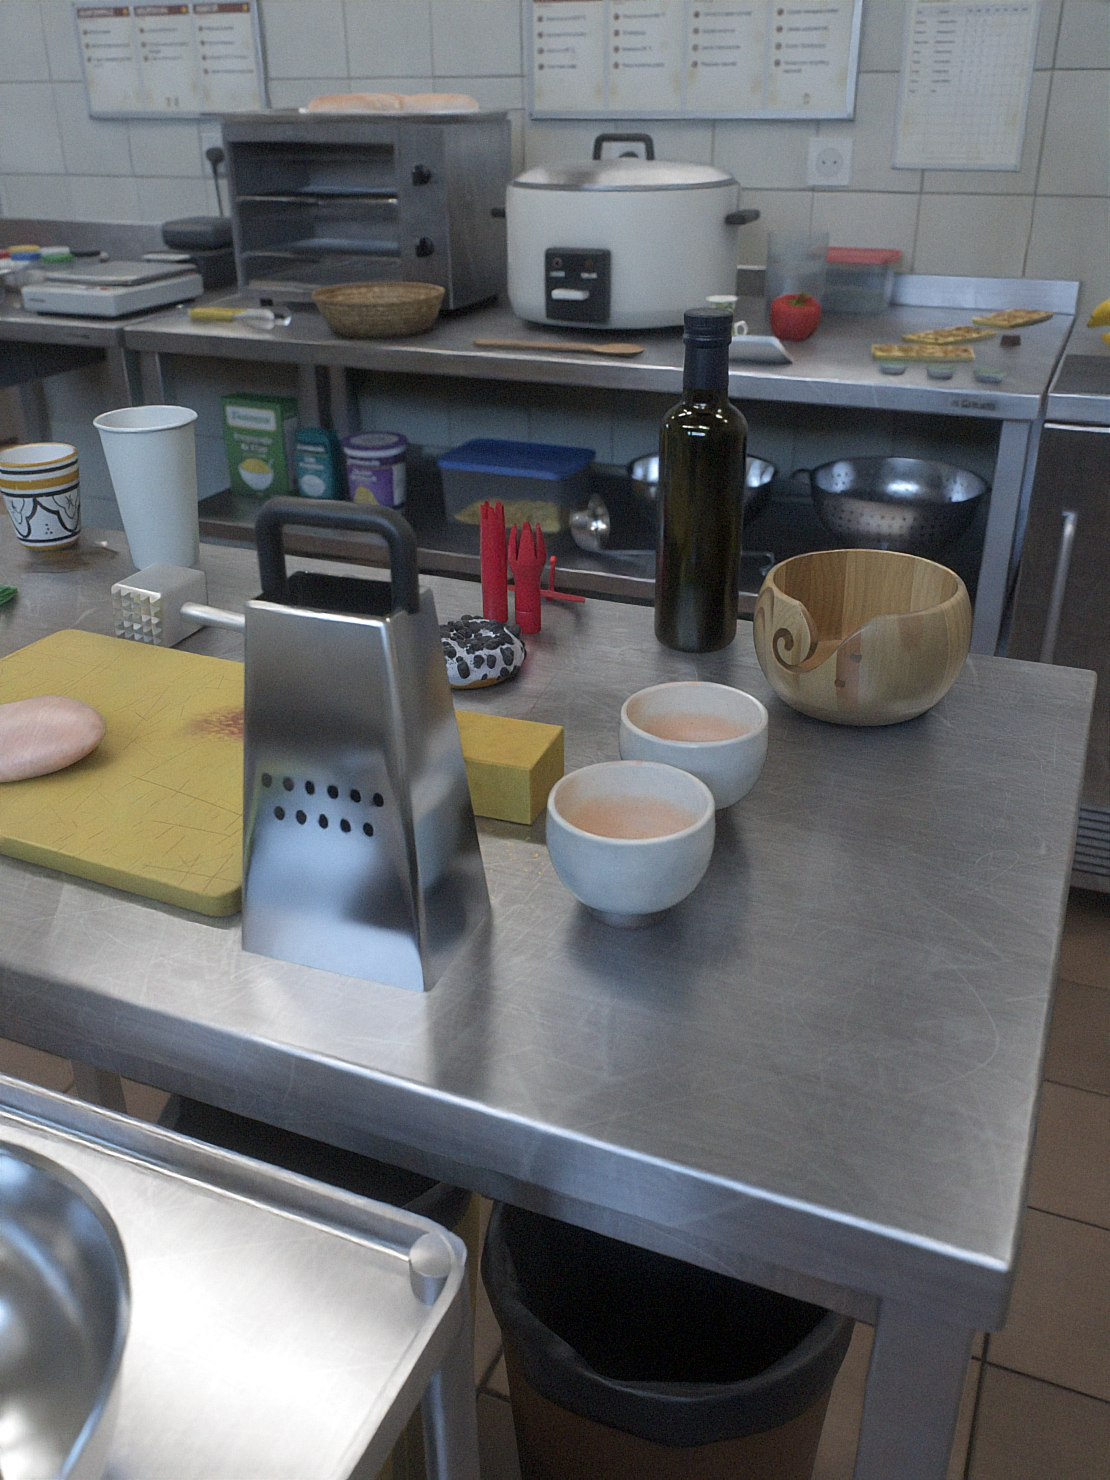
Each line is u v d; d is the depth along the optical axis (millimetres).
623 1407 979
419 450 2983
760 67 2433
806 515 2515
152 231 3095
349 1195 585
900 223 2465
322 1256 577
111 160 3091
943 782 831
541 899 718
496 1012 632
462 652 953
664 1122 565
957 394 1857
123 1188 614
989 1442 1387
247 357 2306
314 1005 639
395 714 596
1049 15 2234
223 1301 556
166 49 2897
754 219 2221
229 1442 499
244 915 670
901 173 2428
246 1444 498
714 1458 1011
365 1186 1419
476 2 2604
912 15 2311
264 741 626
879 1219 516
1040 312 2356
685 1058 601
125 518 1185
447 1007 636
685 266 2165
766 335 2239
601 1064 598
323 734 613
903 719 889
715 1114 569
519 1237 1157
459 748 659
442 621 1085
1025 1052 602
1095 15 2208
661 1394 972
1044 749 869
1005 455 1889
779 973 657
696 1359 1351
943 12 2290
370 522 582
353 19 2718
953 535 2185
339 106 2354
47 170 3173
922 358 2030
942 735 889
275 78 2844
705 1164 543
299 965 668
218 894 700
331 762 617
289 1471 488
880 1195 527
